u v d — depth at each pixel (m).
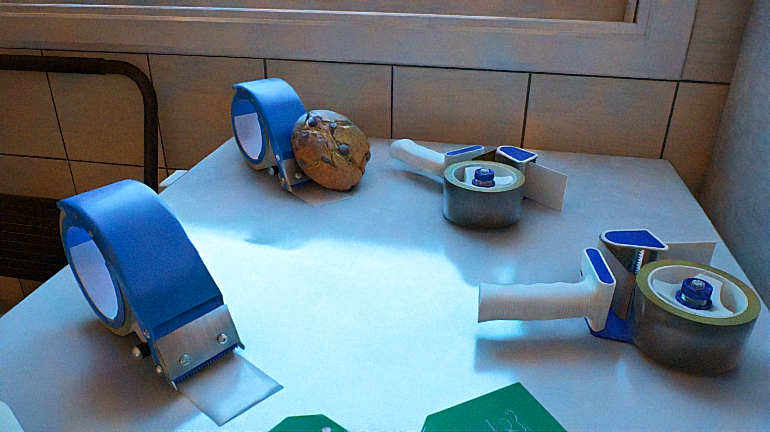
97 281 0.452
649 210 0.630
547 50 0.781
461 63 0.814
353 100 0.885
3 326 0.441
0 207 0.997
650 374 0.399
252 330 0.441
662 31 0.742
